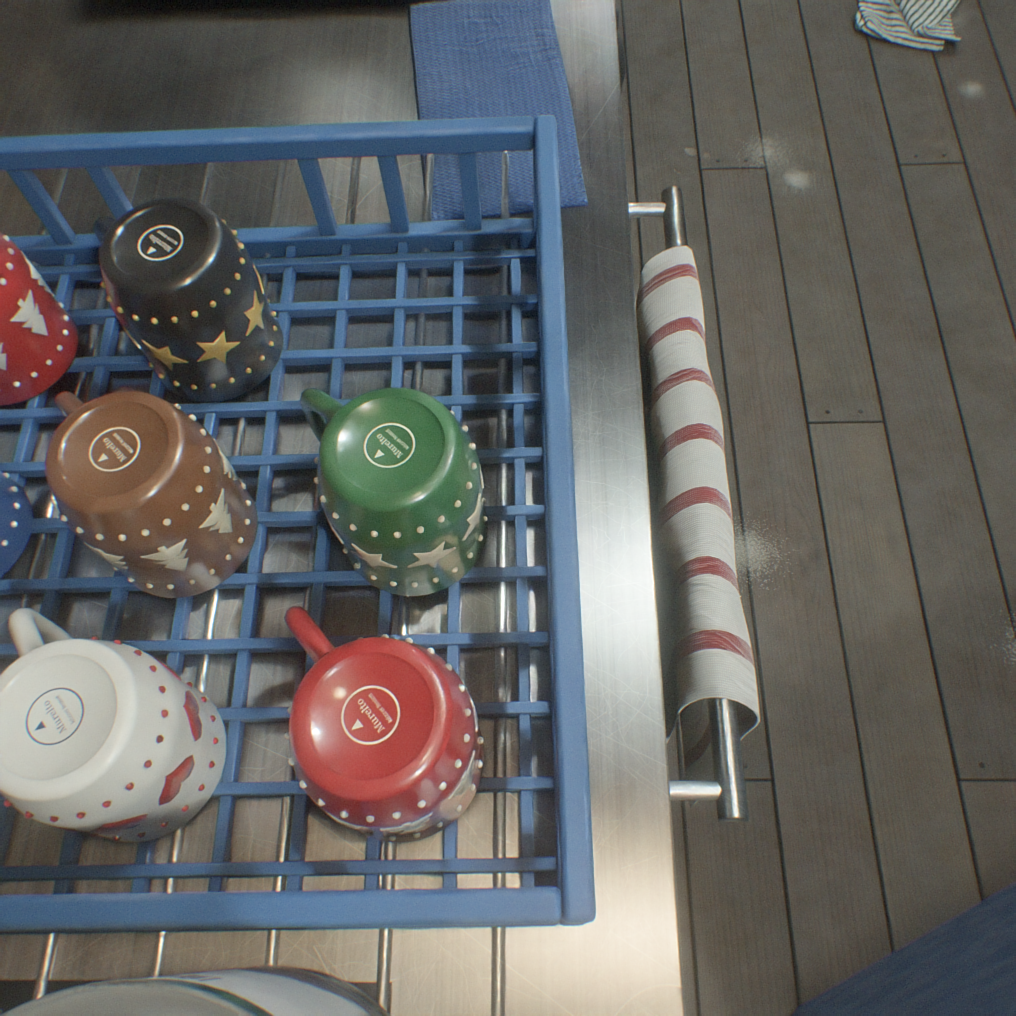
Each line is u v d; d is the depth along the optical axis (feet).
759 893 4.004
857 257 5.525
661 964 1.267
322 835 1.357
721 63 6.310
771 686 4.400
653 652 1.461
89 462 1.279
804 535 4.739
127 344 1.768
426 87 2.038
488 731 1.416
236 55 2.122
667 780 1.375
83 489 1.261
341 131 1.577
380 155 1.612
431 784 1.099
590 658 1.461
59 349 1.661
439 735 1.090
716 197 5.775
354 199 1.896
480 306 1.740
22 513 1.535
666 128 6.055
